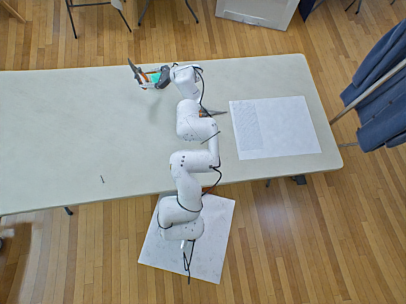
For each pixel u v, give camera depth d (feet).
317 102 4.684
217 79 4.705
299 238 6.082
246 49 8.190
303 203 6.413
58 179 3.781
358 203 6.531
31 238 5.634
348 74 8.127
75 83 4.423
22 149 3.910
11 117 4.092
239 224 6.088
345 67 8.228
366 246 6.143
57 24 7.936
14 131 4.008
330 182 6.686
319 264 5.899
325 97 7.715
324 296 5.662
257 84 4.734
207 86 4.628
